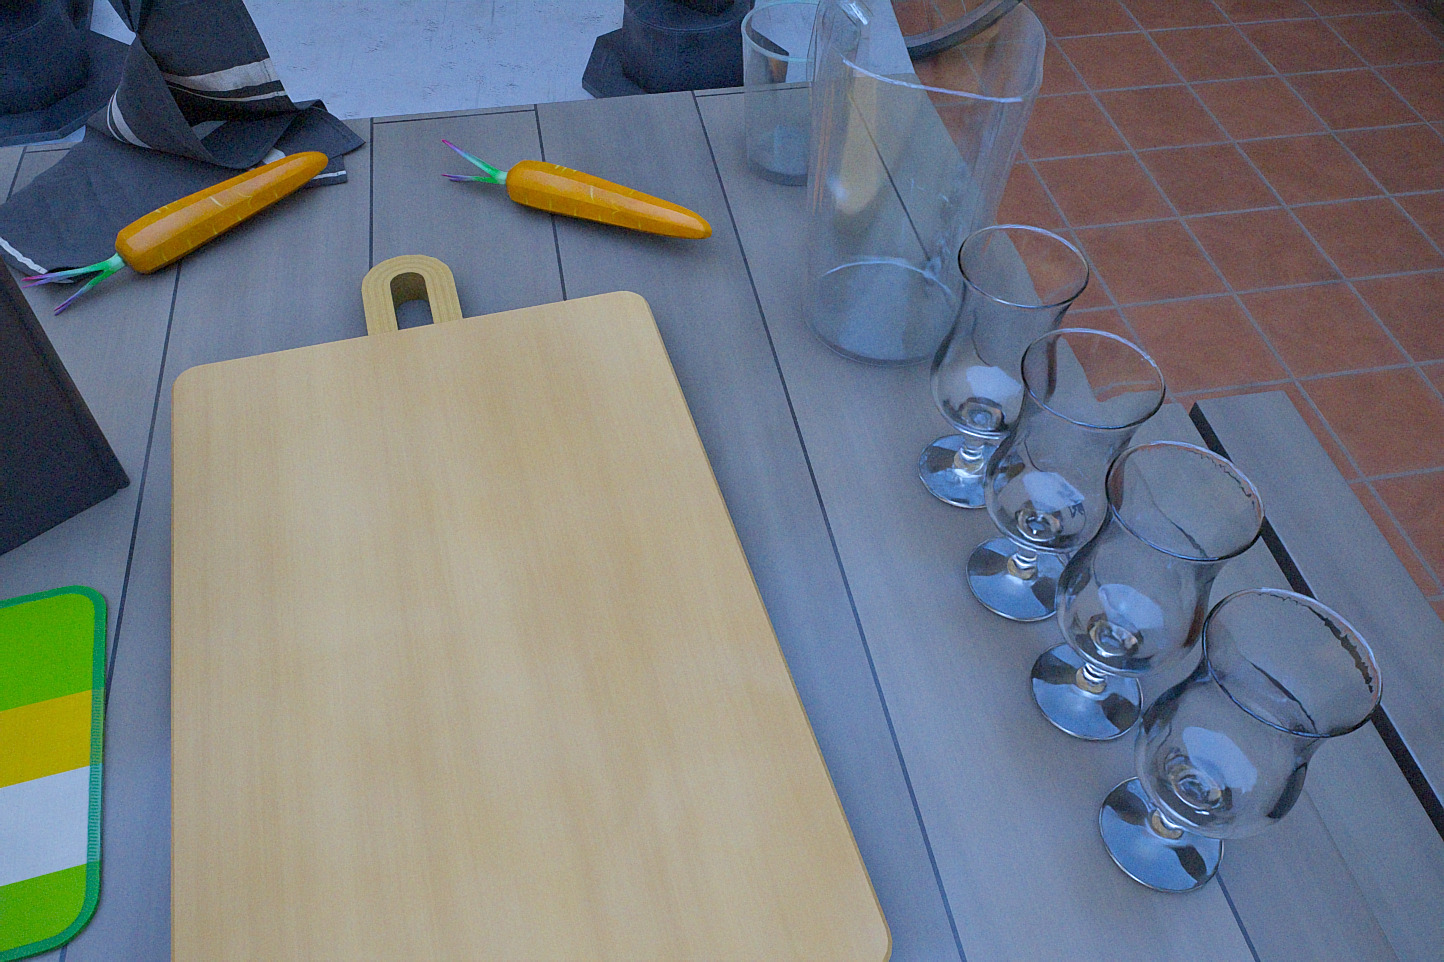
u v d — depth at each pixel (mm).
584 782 475
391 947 431
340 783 472
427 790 471
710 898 446
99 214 731
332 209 746
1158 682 535
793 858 457
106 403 632
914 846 482
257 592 531
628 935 436
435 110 1146
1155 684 535
